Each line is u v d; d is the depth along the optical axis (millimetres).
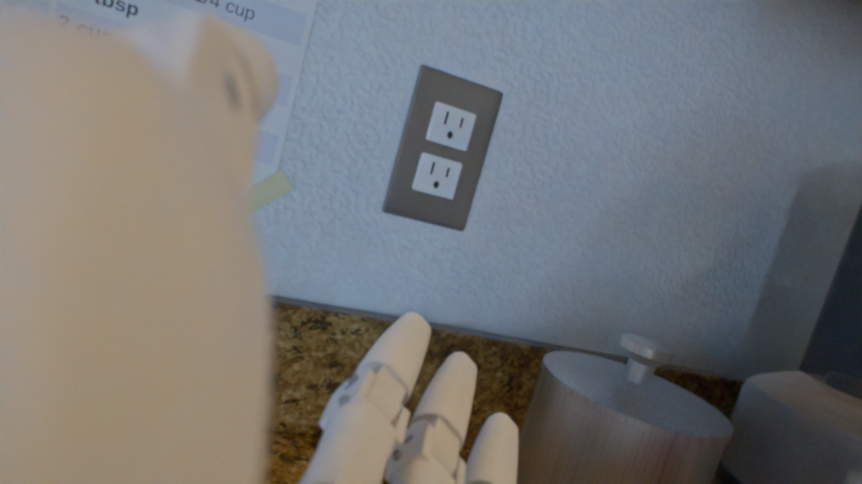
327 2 374
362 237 416
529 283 470
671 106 476
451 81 407
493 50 417
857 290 410
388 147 408
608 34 443
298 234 401
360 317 409
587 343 502
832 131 540
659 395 286
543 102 438
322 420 113
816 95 524
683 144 489
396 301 436
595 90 450
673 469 255
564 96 443
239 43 51
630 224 489
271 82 59
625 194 481
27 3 324
